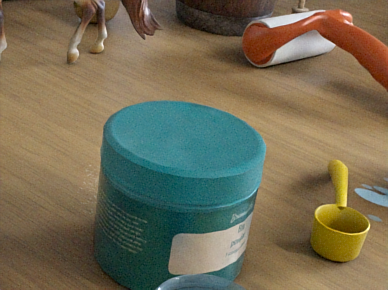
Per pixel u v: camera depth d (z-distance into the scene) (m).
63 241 0.449
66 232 0.457
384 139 0.646
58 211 0.476
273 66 0.770
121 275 0.414
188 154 0.395
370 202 0.544
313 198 0.537
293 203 0.527
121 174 0.391
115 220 0.405
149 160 0.381
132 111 0.433
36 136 0.562
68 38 0.758
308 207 0.525
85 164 0.535
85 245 0.448
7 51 0.703
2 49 0.668
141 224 0.394
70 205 0.485
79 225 0.466
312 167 0.580
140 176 0.382
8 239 0.443
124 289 0.417
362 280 0.457
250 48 0.744
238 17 0.823
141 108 0.438
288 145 0.609
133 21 0.700
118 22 0.825
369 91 0.743
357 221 0.482
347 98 0.719
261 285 0.438
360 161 0.601
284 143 0.611
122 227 0.402
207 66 0.744
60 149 0.549
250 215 0.420
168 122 0.426
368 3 1.042
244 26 0.833
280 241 0.482
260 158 0.403
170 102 0.450
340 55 0.830
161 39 0.796
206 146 0.406
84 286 0.414
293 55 0.764
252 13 0.826
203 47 0.792
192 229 0.392
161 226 0.391
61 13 0.823
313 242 0.474
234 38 0.833
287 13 0.948
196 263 0.403
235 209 0.399
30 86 0.641
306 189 0.548
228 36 0.836
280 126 0.640
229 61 0.765
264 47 0.734
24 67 0.675
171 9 0.895
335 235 0.458
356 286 0.451
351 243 0.460
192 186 0.379
